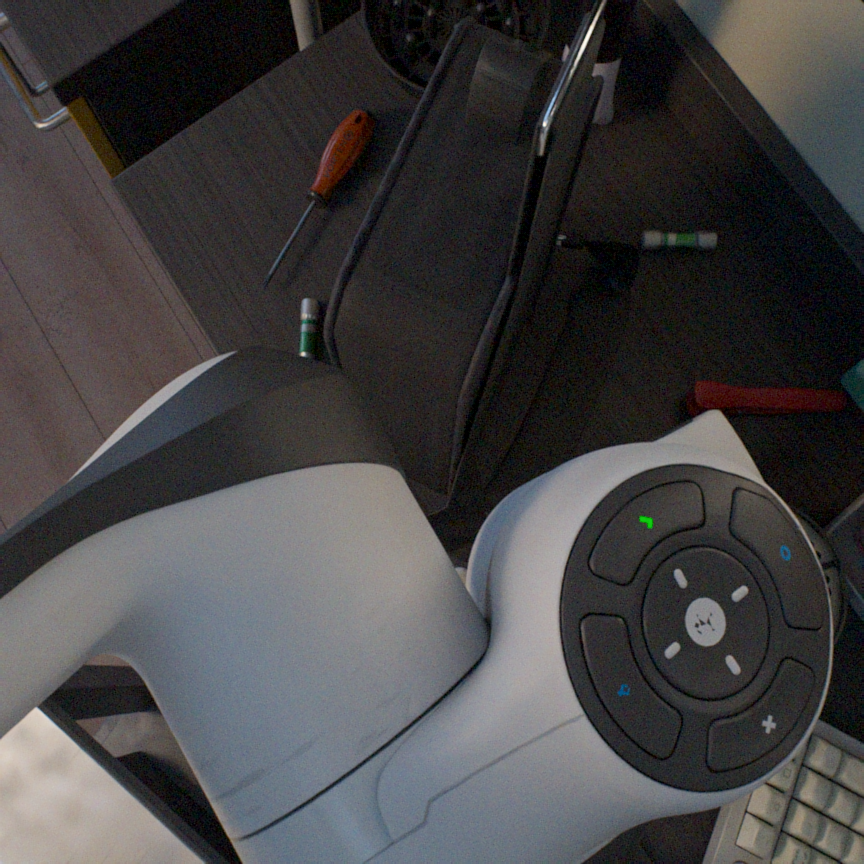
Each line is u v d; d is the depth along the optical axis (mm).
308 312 656
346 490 258
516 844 226
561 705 213
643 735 207
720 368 660
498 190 402
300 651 240
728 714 211
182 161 698
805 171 628
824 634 223
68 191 1613
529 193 334
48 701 828
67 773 777
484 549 337
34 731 785
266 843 246
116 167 855
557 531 225
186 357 1543
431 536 280
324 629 242
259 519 245
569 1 728
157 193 692
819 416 651
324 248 681
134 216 688
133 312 1562
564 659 212
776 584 219
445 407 420
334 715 239
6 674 213
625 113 706
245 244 682
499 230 398
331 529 250
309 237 684
